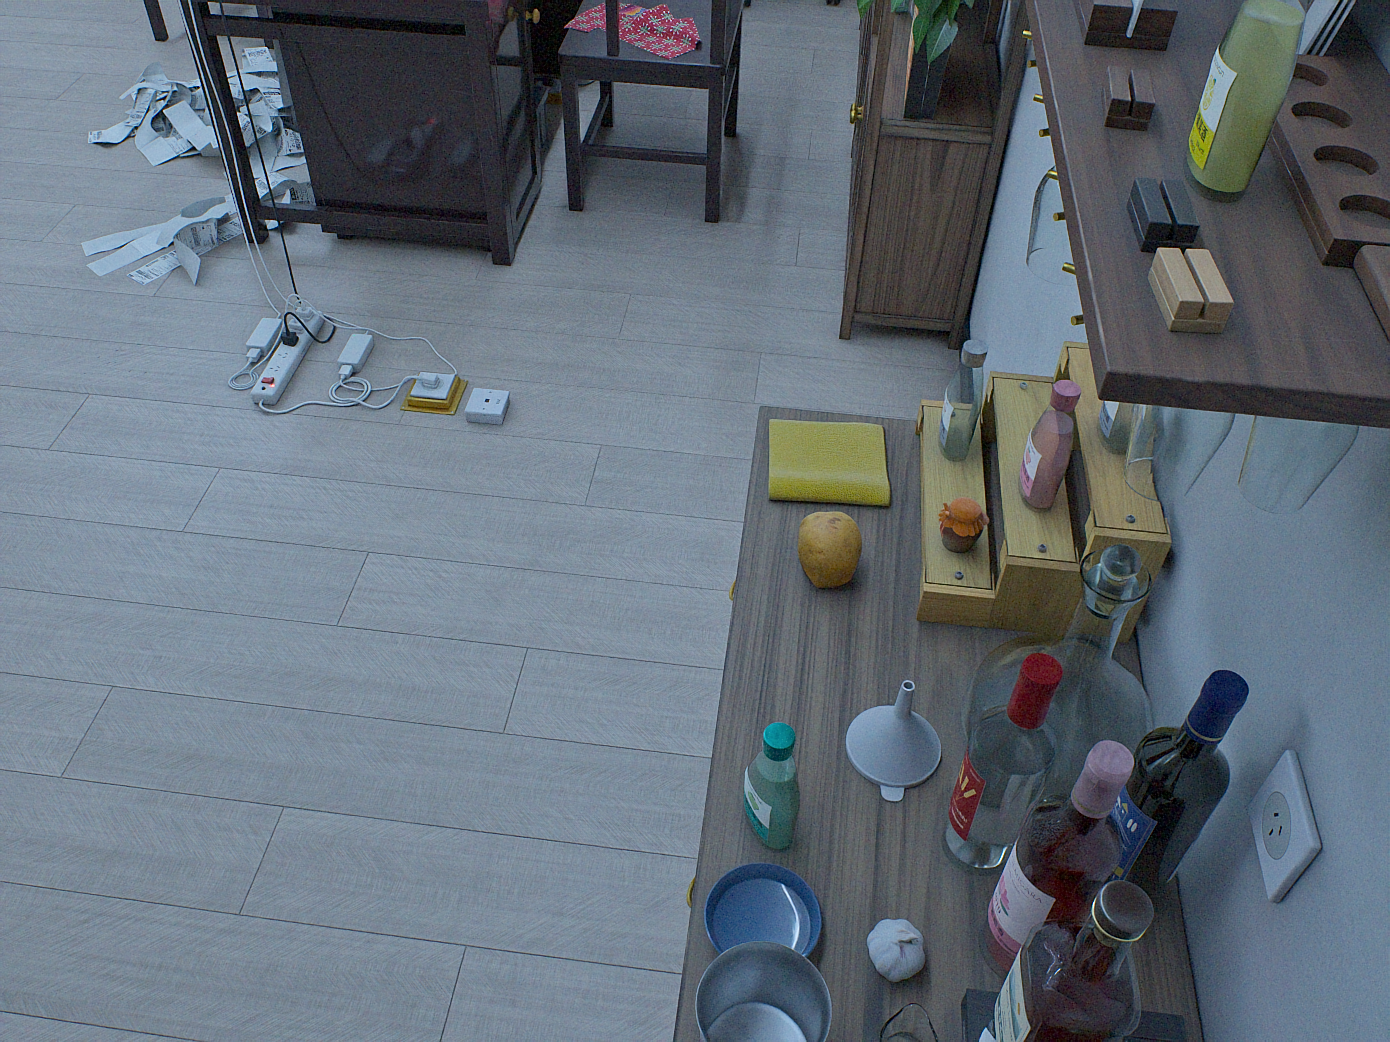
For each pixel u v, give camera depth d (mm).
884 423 1543
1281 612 941
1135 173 733
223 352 2875
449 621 2298
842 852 1108
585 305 3043
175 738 2094
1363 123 751
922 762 1157
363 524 2476
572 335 2952
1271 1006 883
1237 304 636
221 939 1837
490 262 3172
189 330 2932
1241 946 948
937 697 1236
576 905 1892
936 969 1030
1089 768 836
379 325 2963
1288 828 868
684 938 1857
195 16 2767
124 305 3000
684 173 3527
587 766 2075
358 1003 1773
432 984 1796
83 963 1804
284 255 3174
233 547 2421
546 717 2145
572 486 2571
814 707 1224
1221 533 1088
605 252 3218
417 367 2848
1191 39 878
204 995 1775
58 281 3068
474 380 2819
